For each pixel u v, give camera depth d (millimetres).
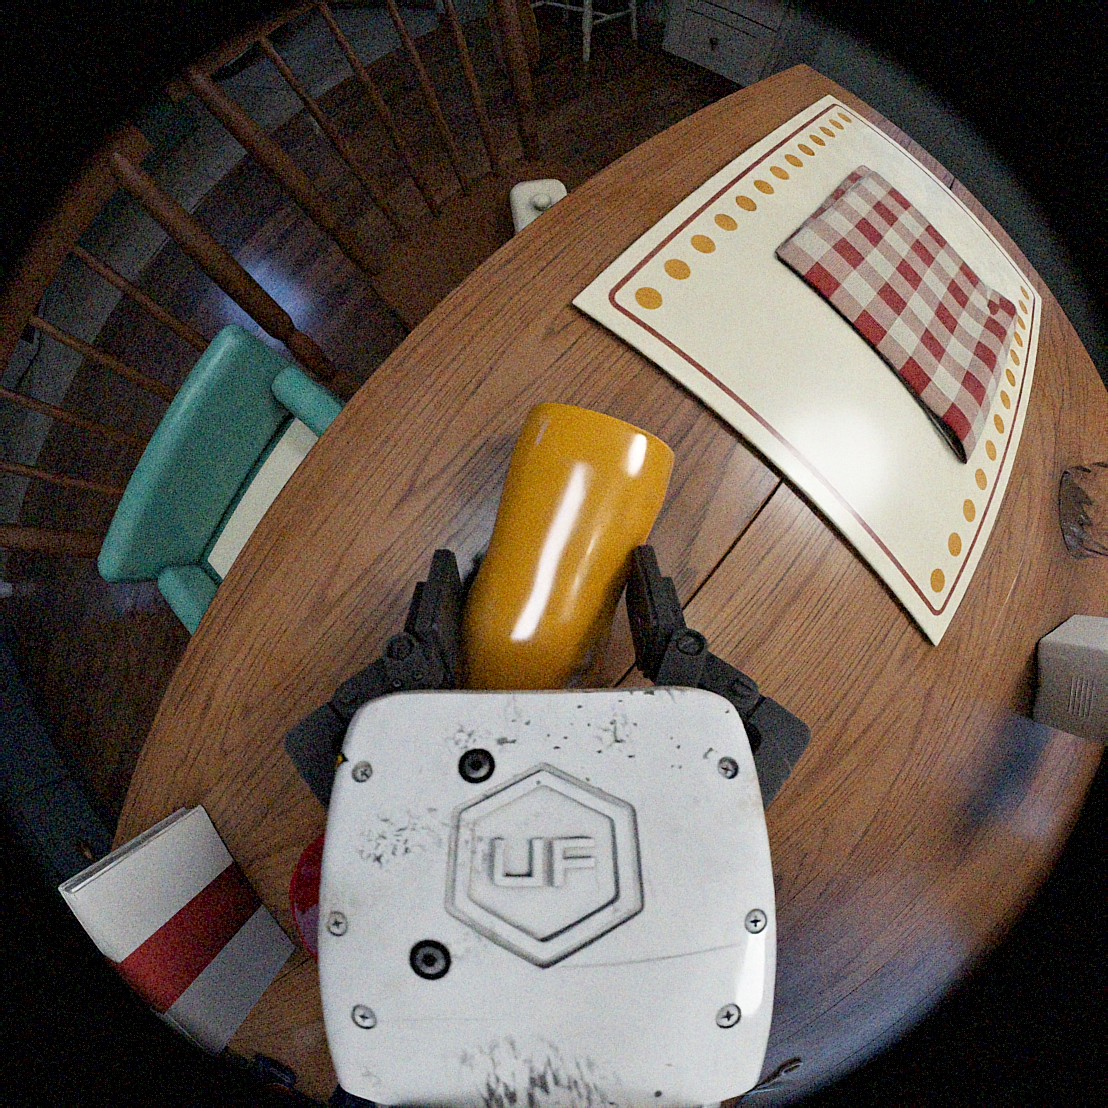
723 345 190
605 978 50
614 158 972
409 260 516
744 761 83
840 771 188
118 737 999
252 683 201
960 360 177
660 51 979
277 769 199
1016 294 181
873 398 187
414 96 1006
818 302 189
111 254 1055
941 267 181
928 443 185
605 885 65
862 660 189
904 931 181
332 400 356
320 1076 194
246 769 200
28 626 1034
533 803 78
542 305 199
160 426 281
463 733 89
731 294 190
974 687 185
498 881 65
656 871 66
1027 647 183
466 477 198
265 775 200
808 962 184
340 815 75
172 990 91
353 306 987
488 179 515
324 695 199
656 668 133
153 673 993
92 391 1031
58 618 1021
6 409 1079
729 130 197
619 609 195
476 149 988
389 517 199
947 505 184
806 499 192
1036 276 184
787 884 188
